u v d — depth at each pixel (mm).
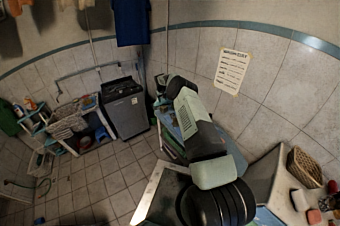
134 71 1629
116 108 1137
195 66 790
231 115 676
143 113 1474
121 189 956
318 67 145
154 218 191
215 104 772
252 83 467
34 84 628
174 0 606
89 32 852
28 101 537
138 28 891
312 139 218
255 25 310
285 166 260
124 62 1428
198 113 232
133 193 939
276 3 172
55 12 428
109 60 1257
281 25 213
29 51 423
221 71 613
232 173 141
